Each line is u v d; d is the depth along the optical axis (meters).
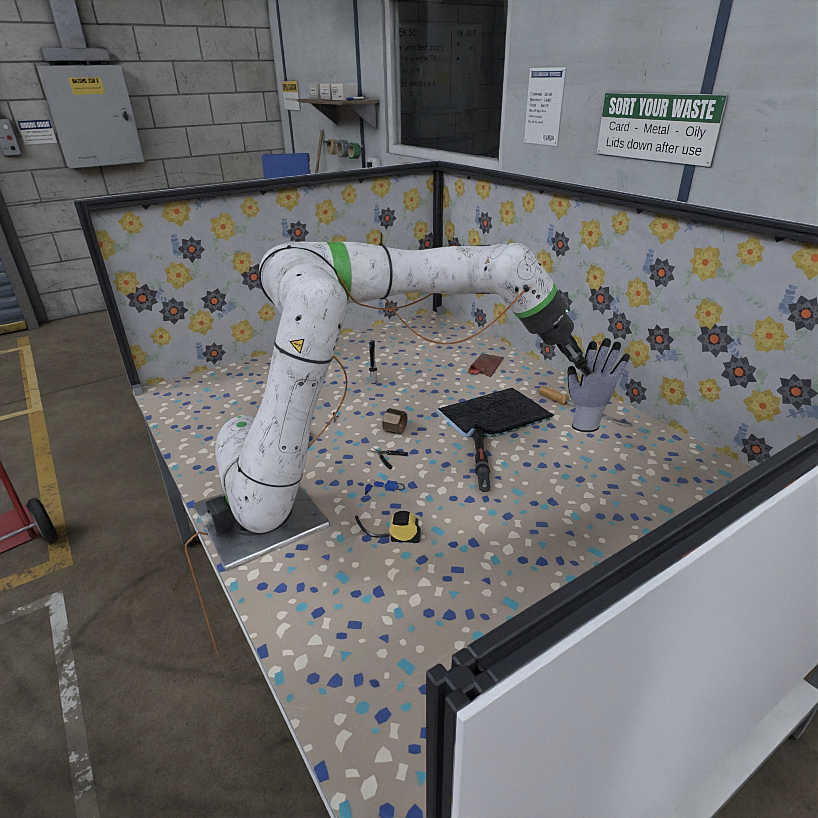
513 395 1.822
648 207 1.494
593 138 2.314
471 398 1.835
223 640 1.897
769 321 1.349
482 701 0.309
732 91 1.834
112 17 3.876
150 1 3.953
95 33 3.862
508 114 2.656
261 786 1.505
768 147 1.796
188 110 4.360
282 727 1.640
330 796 0.830
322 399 1.846
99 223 1.671
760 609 0.573
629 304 1.668
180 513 2.186
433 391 1.880
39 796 1.493
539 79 2.446
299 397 0.985
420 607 1.121
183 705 1.703
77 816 1.451
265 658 1.029
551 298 1.155
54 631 1.938
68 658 1.847
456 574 1.193
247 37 4.373
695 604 0.441
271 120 4.727
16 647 1.887
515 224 1.966
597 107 2.257
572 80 2.316
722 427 1.533
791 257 1.269
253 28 4.373
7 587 2.110
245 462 1.033
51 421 3.132
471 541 1.277
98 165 4.046
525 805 0.420
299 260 0.990
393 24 3.236
